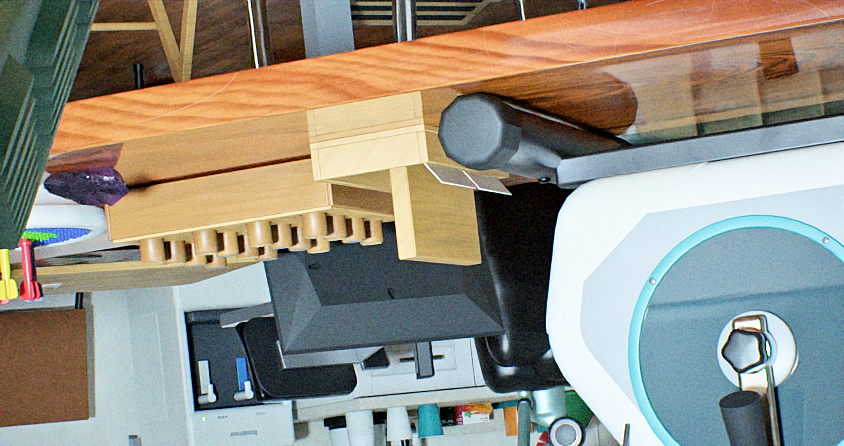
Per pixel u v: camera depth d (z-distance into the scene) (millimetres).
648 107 2359
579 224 2240
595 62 2053
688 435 2193
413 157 2299
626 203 2226
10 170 62
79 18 82
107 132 2197
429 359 4558
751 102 2406
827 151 2179
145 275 4605
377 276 2748
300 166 2435
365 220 2573
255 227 2470
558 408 5043
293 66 2136
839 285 2153
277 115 2145
